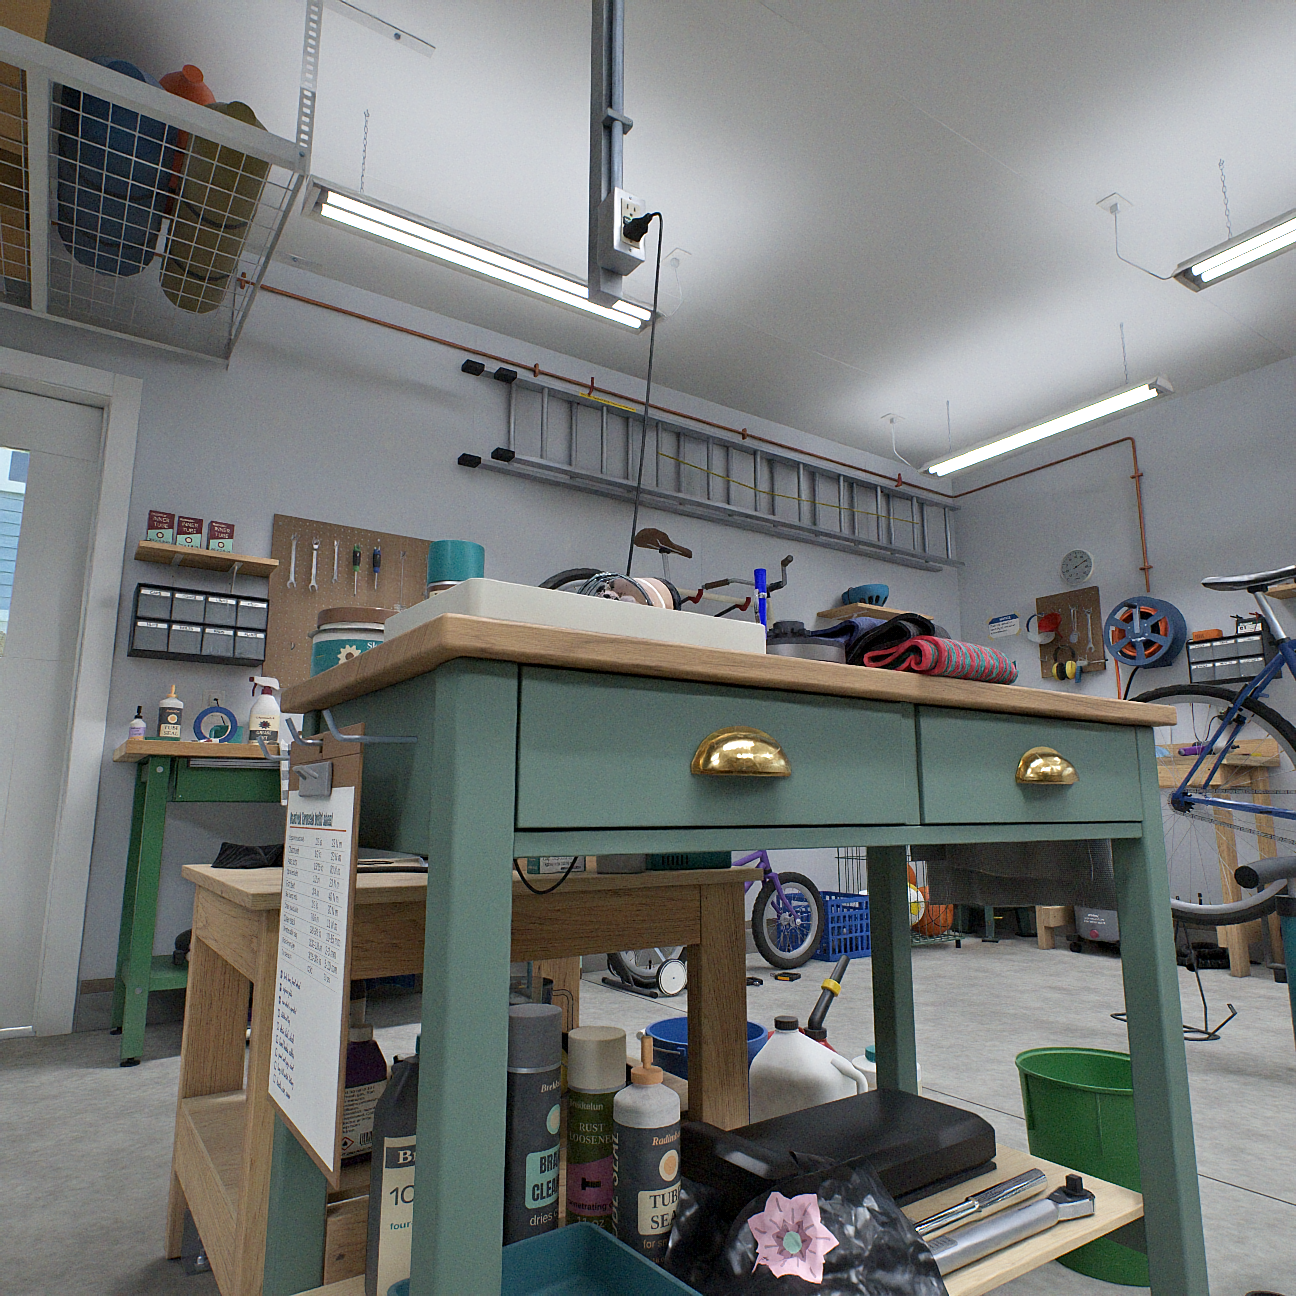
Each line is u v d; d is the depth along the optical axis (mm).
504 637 591
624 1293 800
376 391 3554
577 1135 950
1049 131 2748
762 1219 838
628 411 4100
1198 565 4359
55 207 3003
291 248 3325
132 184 2349
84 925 2757
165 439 3090
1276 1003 3114
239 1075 1419
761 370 4248
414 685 685
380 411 3552
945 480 5613
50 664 2887
